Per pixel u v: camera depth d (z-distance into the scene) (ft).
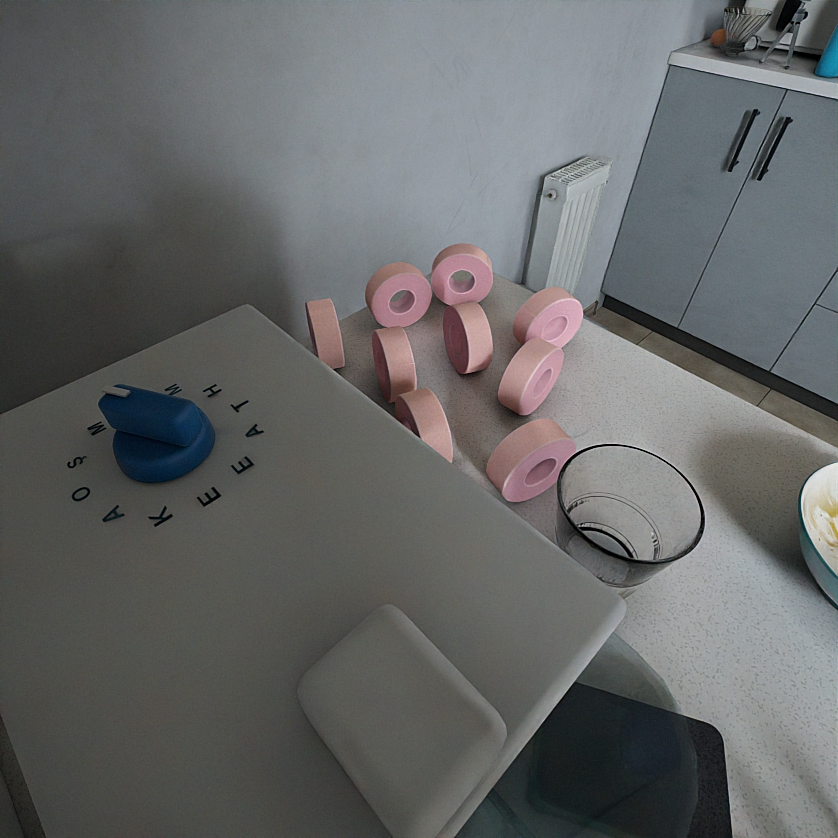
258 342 0.590
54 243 2.213
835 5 4.367
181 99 2.259
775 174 4.787
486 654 0.358
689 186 5.364
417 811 0.254
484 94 3.496
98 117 2.088
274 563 0.404
